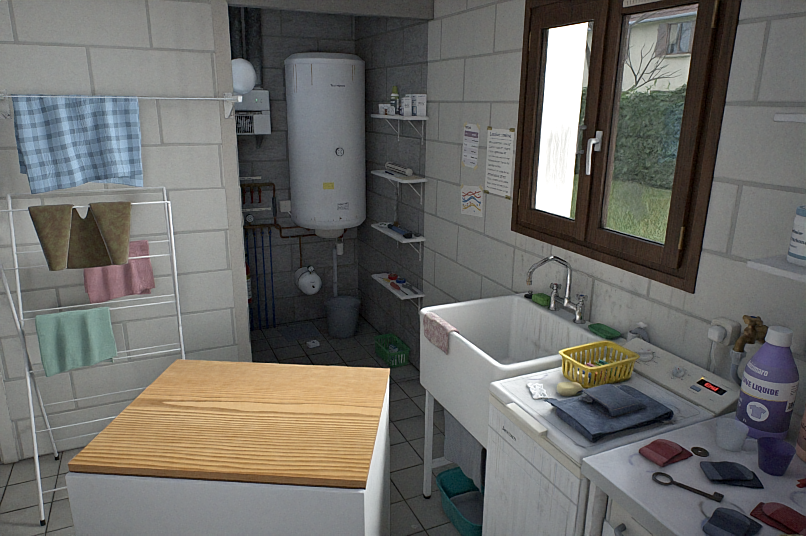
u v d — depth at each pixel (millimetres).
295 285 4398
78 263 2158
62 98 2201
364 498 1381
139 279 2566
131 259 2520
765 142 1491
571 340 2135
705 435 1384
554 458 1436
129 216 2168
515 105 2455
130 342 2802
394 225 3663
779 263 1292
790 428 1418
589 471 1269
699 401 1567
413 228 3534
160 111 2596
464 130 2856
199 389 1814
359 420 1648
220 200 2806
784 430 1351
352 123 3703
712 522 1072
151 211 2689
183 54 2576
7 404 2634
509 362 2489
